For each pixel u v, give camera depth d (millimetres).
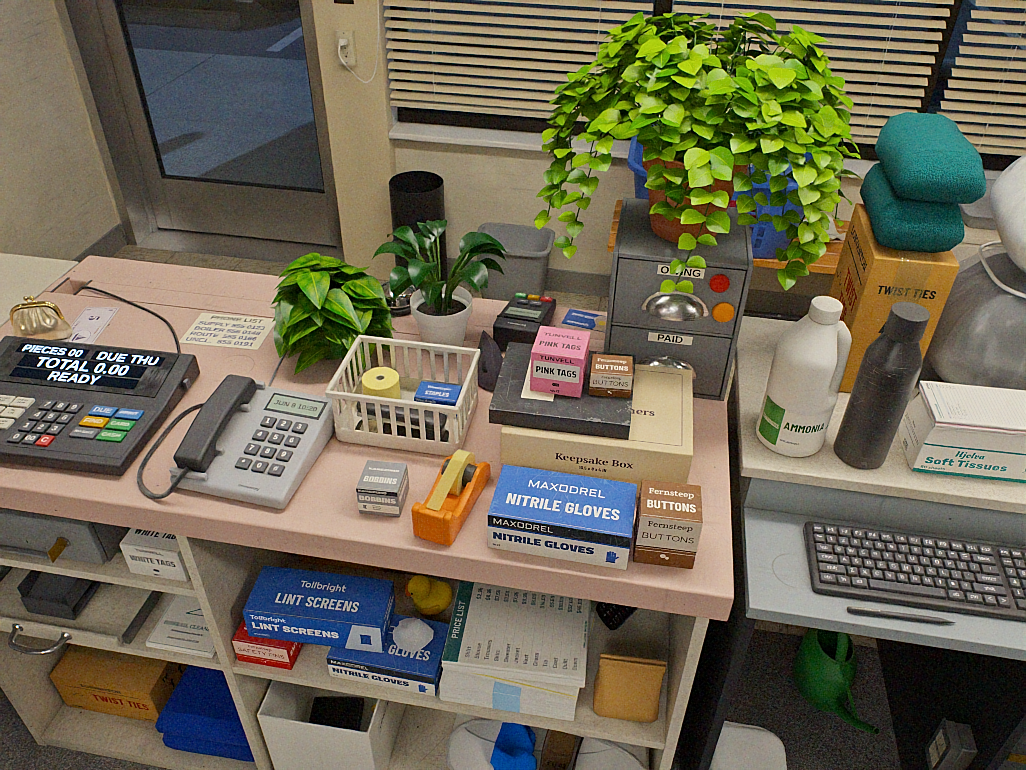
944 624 1145
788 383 1197
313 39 2861
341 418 1288
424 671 1364
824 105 1182
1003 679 1369
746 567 1226
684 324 1299
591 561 1089
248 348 1472
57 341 1404
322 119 3035
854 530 1251
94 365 1361
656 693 1321
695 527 1040
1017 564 1204
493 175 3049
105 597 1517
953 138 1204
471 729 1690
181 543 1231
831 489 1265
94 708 1782
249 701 1522
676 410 1196
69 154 3147
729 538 1133
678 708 1257
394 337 1509
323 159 3305
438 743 1747
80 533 1291
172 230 3648
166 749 1727
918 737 1685
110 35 3151
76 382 1335
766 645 1994
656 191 1233
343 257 3386
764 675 1929
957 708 1525
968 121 2603
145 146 3417
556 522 1065
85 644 1472
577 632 1380
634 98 1151
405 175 3042
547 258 3021
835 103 1143
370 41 2772
